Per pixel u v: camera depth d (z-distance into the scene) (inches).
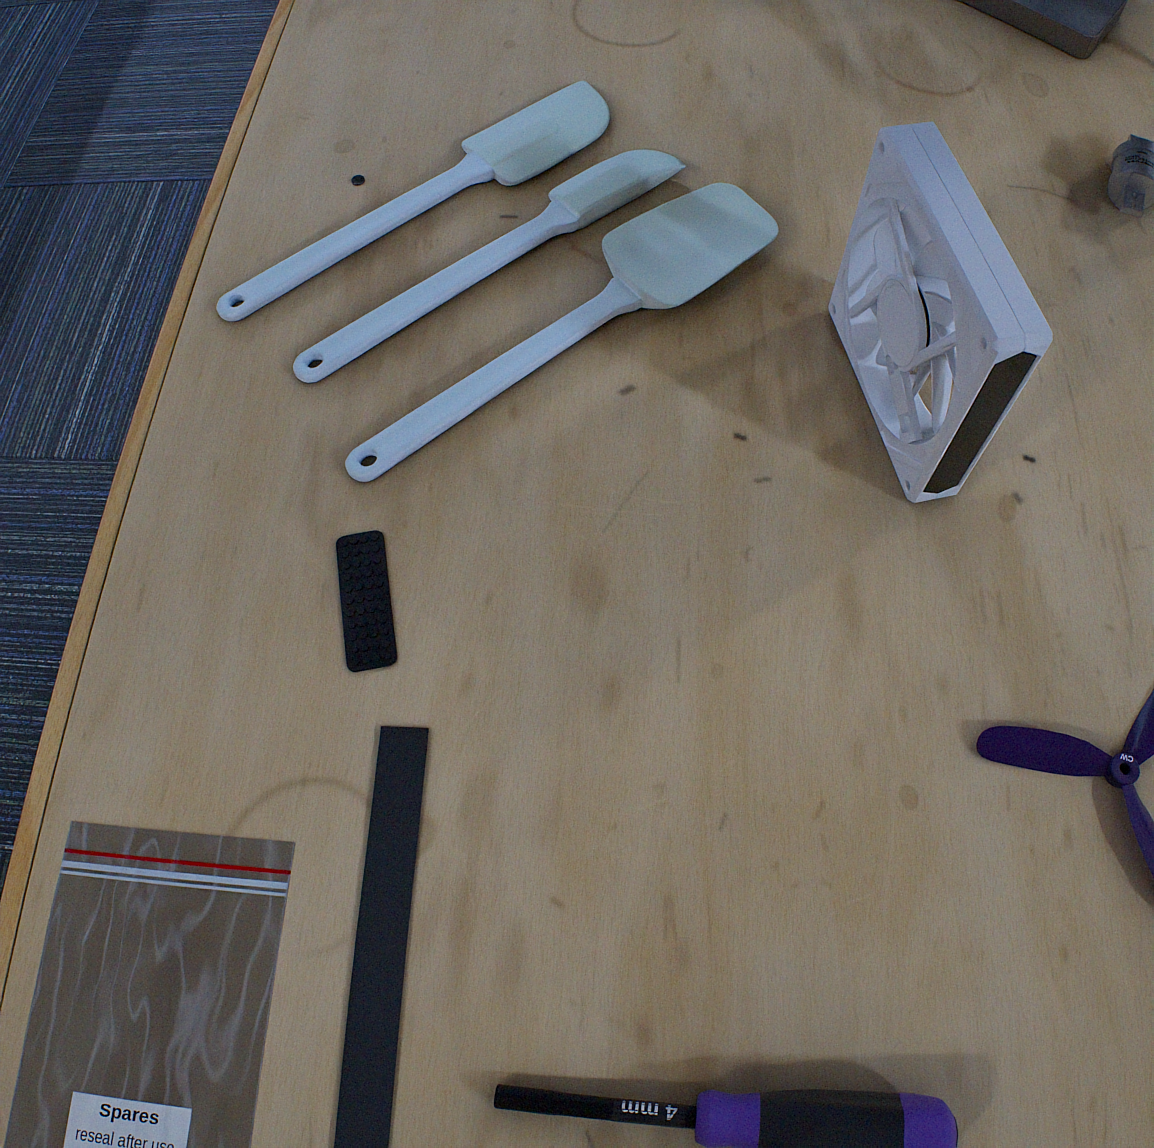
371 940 14.49
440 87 22.46
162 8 77.65
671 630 16.56
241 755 15.80
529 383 18.74
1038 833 14.97
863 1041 13.78
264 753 15.81
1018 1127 13.18
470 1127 13.43
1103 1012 13.79
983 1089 13.42
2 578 55.01
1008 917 14.45
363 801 15.45
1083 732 15.63
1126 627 16.38
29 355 61.91
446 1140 13.36
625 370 18.82
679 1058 13.77
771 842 15.05
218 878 14.94
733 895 14.73
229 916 14.70
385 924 14.58
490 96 22.27
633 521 17.44
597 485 17.76
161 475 18.08
